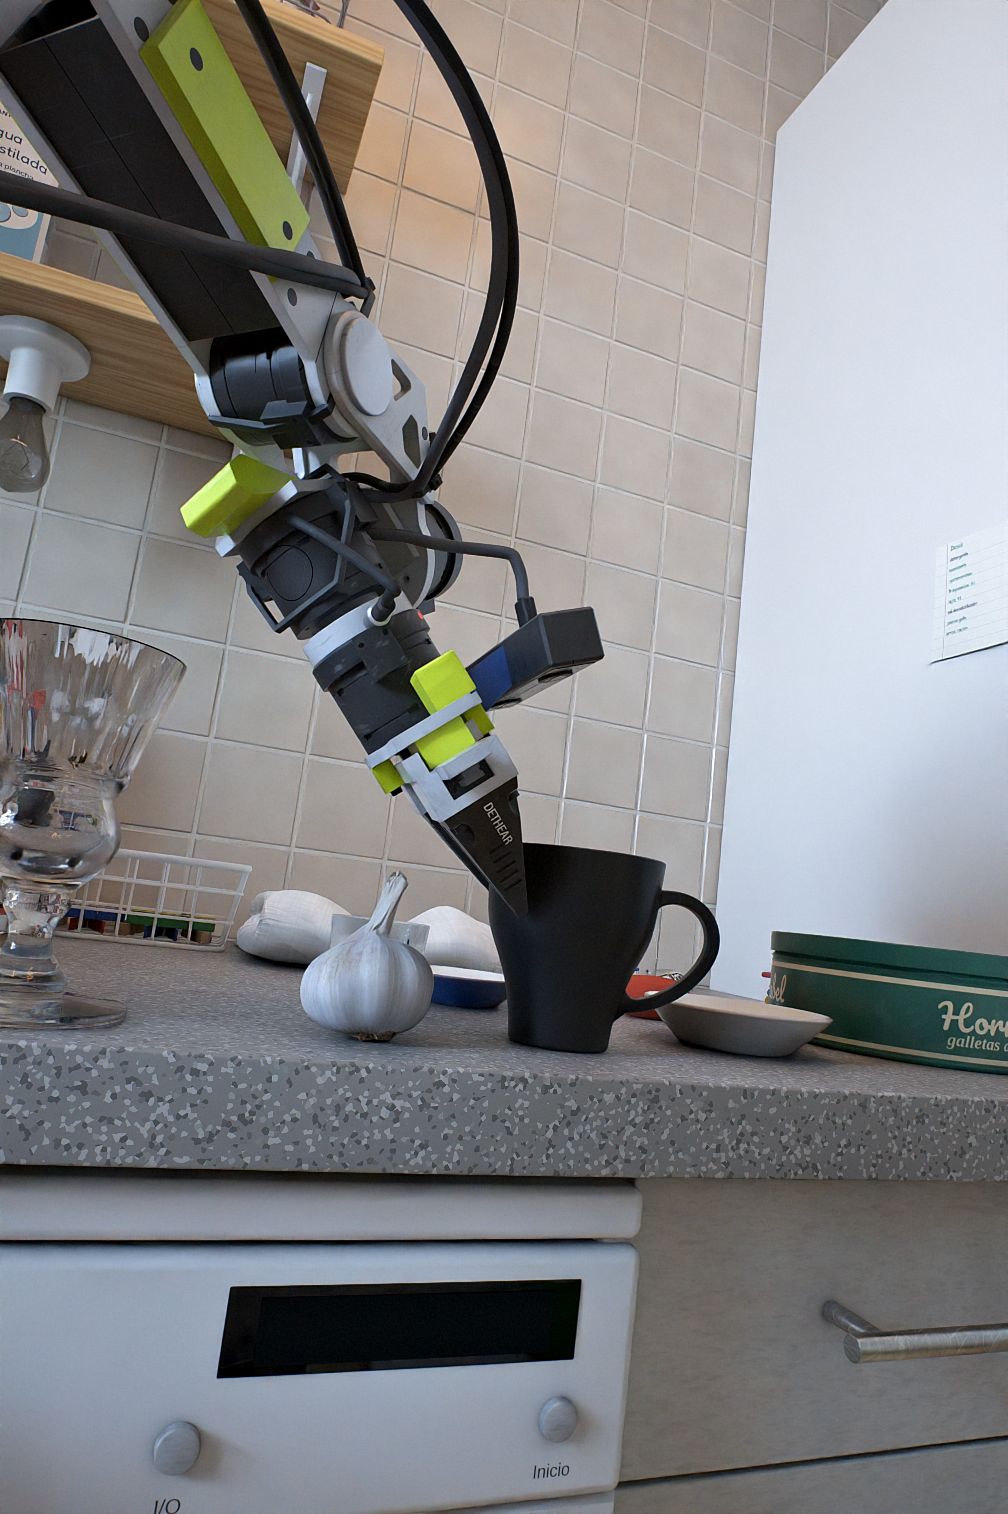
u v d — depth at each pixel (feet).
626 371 3.842
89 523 3.017
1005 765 2.512
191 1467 1.058
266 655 3.178
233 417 1.367
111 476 3.055
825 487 3.486
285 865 3.114
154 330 2.576
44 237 2.691
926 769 2.777
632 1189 1.314
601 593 3.675
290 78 1.105
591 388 3.771
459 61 0.935
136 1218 1.074
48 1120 1.002
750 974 3.407
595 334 3.816
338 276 1.264
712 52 4.227
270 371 1.302
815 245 3.827
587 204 3.870
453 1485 1.161
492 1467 1.181
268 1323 1.103
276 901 2.268
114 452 3.067
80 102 1.017
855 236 3.573
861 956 1.928
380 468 3.400
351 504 1.394
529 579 3.568
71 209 0.854
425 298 3.547
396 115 3.594
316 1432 1.111
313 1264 1.134
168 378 2.821
